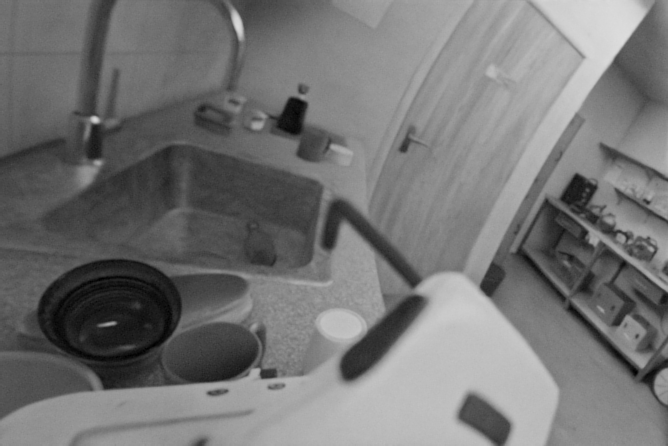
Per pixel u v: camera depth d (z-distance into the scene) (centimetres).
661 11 175.8
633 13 164.1
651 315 318.0
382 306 42.1
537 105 163.8
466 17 106.2
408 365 5.2
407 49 96.5
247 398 6.3
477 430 6.4
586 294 336.2
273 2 50.0
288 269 31.8
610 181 376.7
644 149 358.3
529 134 172.1
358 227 6.0
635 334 272.5
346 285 39.5
